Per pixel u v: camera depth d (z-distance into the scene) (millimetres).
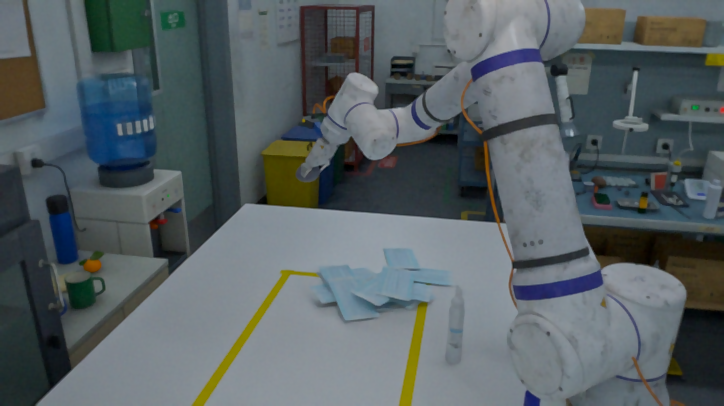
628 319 964
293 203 4117
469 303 1529
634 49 2551
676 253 2807
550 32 1021
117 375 1224
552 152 958
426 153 6152
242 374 1235
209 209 3864
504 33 968
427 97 1434
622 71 2815
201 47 3546
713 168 2680
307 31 5270
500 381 1219
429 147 6393
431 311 1489
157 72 3072
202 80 3612
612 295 1005
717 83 2750
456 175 5418
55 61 2059
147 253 2135
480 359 1293
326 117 1621
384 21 6614
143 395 1164
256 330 1397
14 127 1888
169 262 2361
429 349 1329
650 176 2904
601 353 918
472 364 1276
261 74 4238
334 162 5011
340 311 1485
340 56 5142
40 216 2044
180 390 1182
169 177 2246
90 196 2092
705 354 2726
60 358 1388
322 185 4569
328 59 5241
